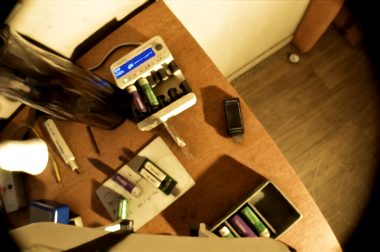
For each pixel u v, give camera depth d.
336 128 0.895
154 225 0.273
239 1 0.501
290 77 0.990
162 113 0.271
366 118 0.863
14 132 0.365
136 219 0.278
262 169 0.254
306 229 0.228
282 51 1.022
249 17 0.601
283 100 0.979
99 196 0.298
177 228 0.265
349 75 0.917
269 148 0.257
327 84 0.939
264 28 0.730
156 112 0.273
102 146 0.313
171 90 0.276
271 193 0.243
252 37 0.746
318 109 0.931
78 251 0.089
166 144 0.290
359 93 0.891
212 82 0.290
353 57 0.925
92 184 0.306
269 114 0.983
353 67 0.918
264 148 0.258
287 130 0.950
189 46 0.309
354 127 0.873
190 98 0.265
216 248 0.113
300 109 0.952
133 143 0.302
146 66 0.281
